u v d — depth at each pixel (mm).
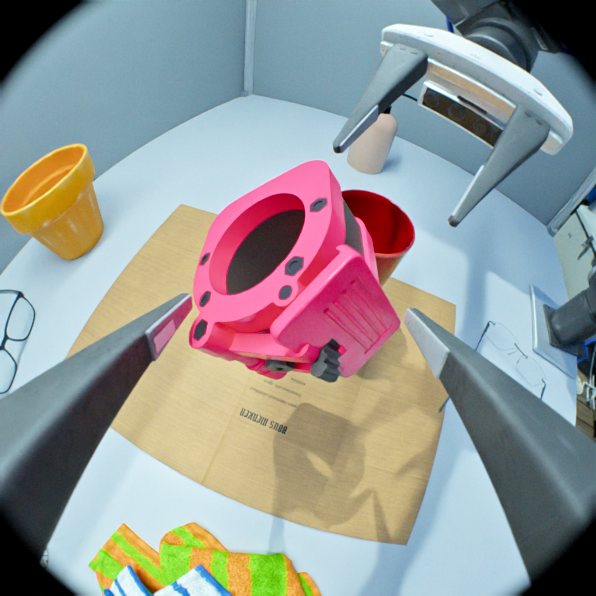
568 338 276
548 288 371
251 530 175
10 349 211
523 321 321
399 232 237
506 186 502
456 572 147
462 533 173
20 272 268
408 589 141
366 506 191
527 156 87
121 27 216
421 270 341
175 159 422
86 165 223
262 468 203
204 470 195
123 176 391
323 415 234
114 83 293
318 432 225
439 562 157
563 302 361
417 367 266
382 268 208
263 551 164
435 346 75
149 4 217
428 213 411
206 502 183
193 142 458
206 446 207
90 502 156
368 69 458
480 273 357
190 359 246
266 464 206
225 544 164
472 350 67
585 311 236
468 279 346
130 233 323
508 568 136
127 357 57
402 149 532
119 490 171
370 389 250
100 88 275
